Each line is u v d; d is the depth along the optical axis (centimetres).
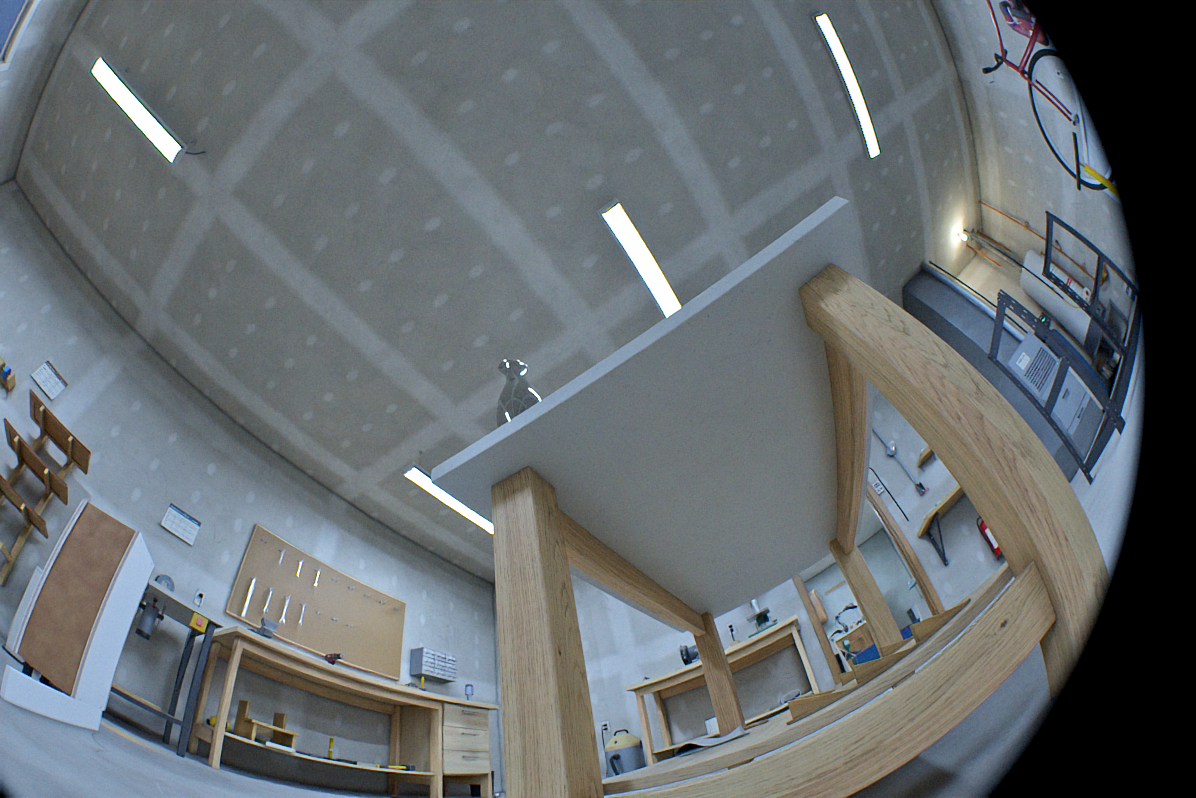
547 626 46.5
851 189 208.7
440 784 180.5
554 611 49.4
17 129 107.1
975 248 217.3
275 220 220.1
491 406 310.3
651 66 176.6
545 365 291.2
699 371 61.6
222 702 129.1
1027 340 109.7
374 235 232.1
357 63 171.5
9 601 70.8
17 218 148.4
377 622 306.3
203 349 268.4
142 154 176.4
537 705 38.4
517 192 222.0
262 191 208.4
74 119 140.3
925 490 193.1
